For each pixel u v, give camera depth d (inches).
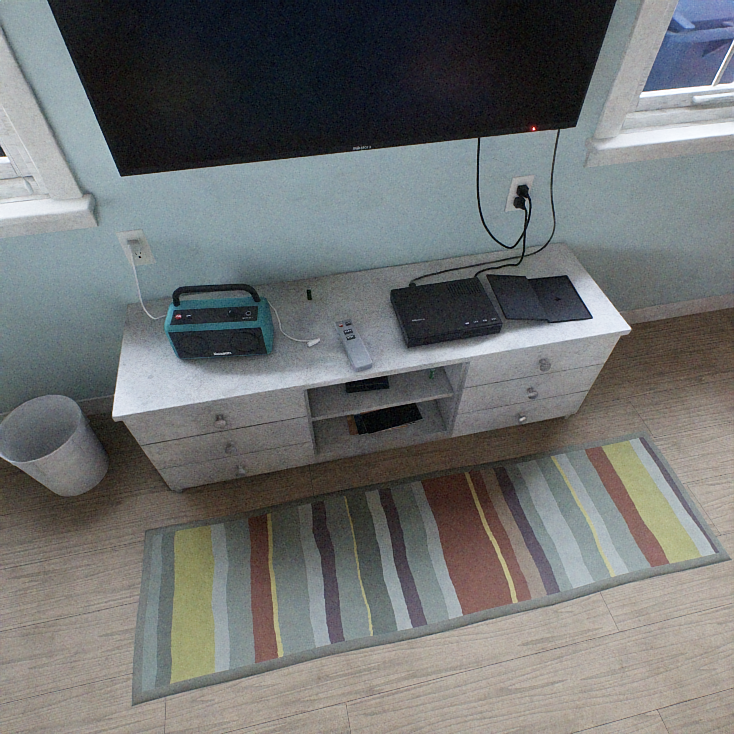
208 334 49.00
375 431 65.48
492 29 40.88
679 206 65.35
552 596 55.36
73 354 62.83
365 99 43.00
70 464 58.82
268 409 52.86
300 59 39.60
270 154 44.95
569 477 64.72
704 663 51.34
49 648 52.53
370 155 50.89
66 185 46.19
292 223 55.05
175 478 59.47
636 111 55.67
